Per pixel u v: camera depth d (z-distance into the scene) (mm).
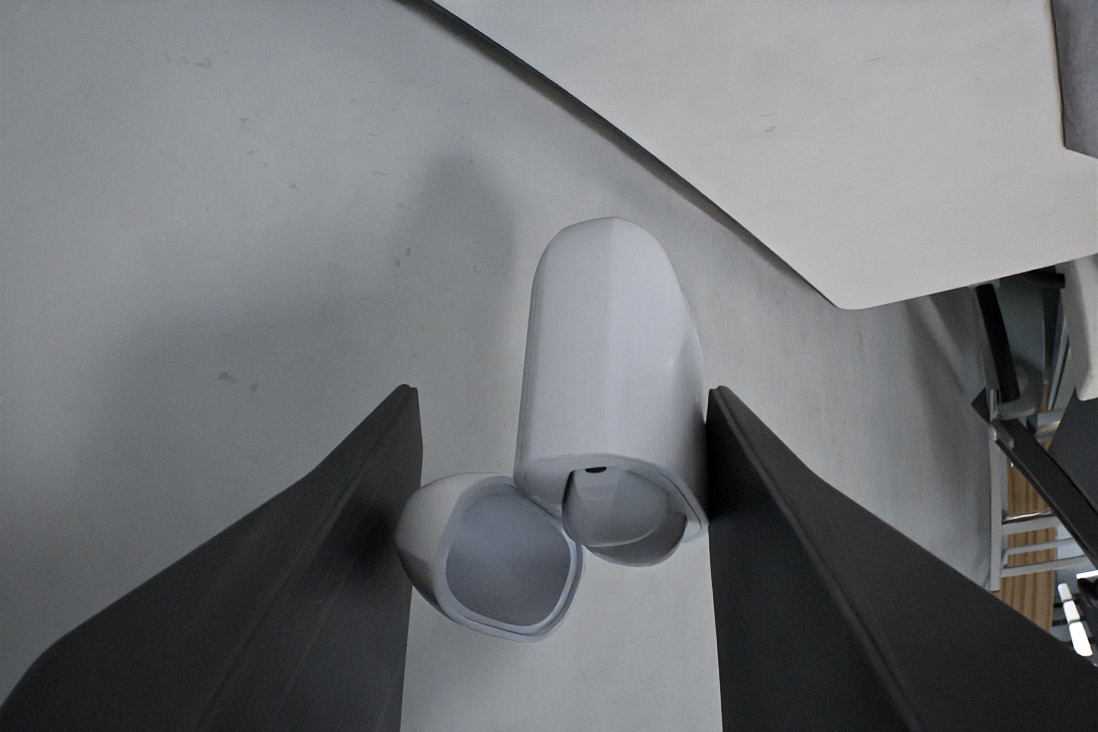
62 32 95
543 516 92
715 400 91
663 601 214
